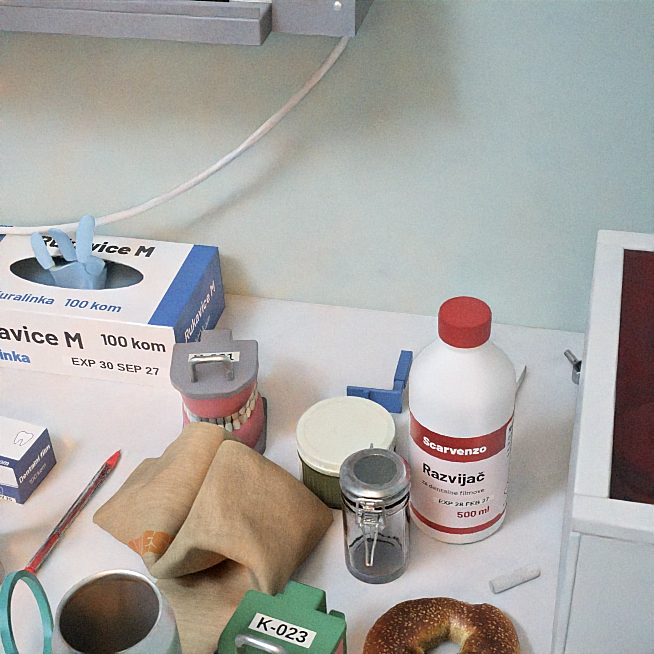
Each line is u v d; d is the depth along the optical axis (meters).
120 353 0.974
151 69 0.964
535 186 0.946
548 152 0.924
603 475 0.584
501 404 0.756
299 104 0.951
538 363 0.993
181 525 0.795
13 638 0.714
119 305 0.969
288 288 1.076
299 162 0.986
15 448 0.877
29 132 1.035
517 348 1.011
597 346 0.667
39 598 0.776
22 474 0.873
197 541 0.753
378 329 1.041
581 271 0.987
